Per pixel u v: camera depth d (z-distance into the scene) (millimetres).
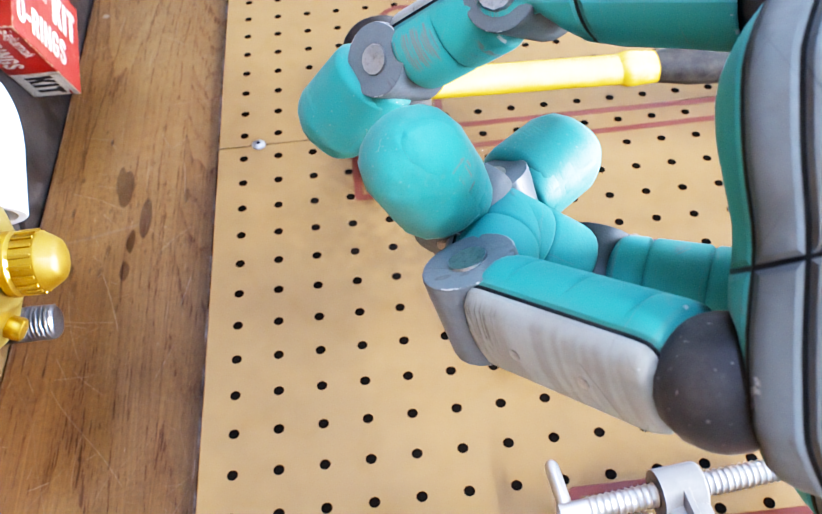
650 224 563
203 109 695
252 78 683
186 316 561
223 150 630
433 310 527
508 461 460
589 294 125
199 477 463
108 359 542
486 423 475
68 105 710
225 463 467
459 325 147
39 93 633
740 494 442
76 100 710
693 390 107
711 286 165
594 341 119
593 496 401
